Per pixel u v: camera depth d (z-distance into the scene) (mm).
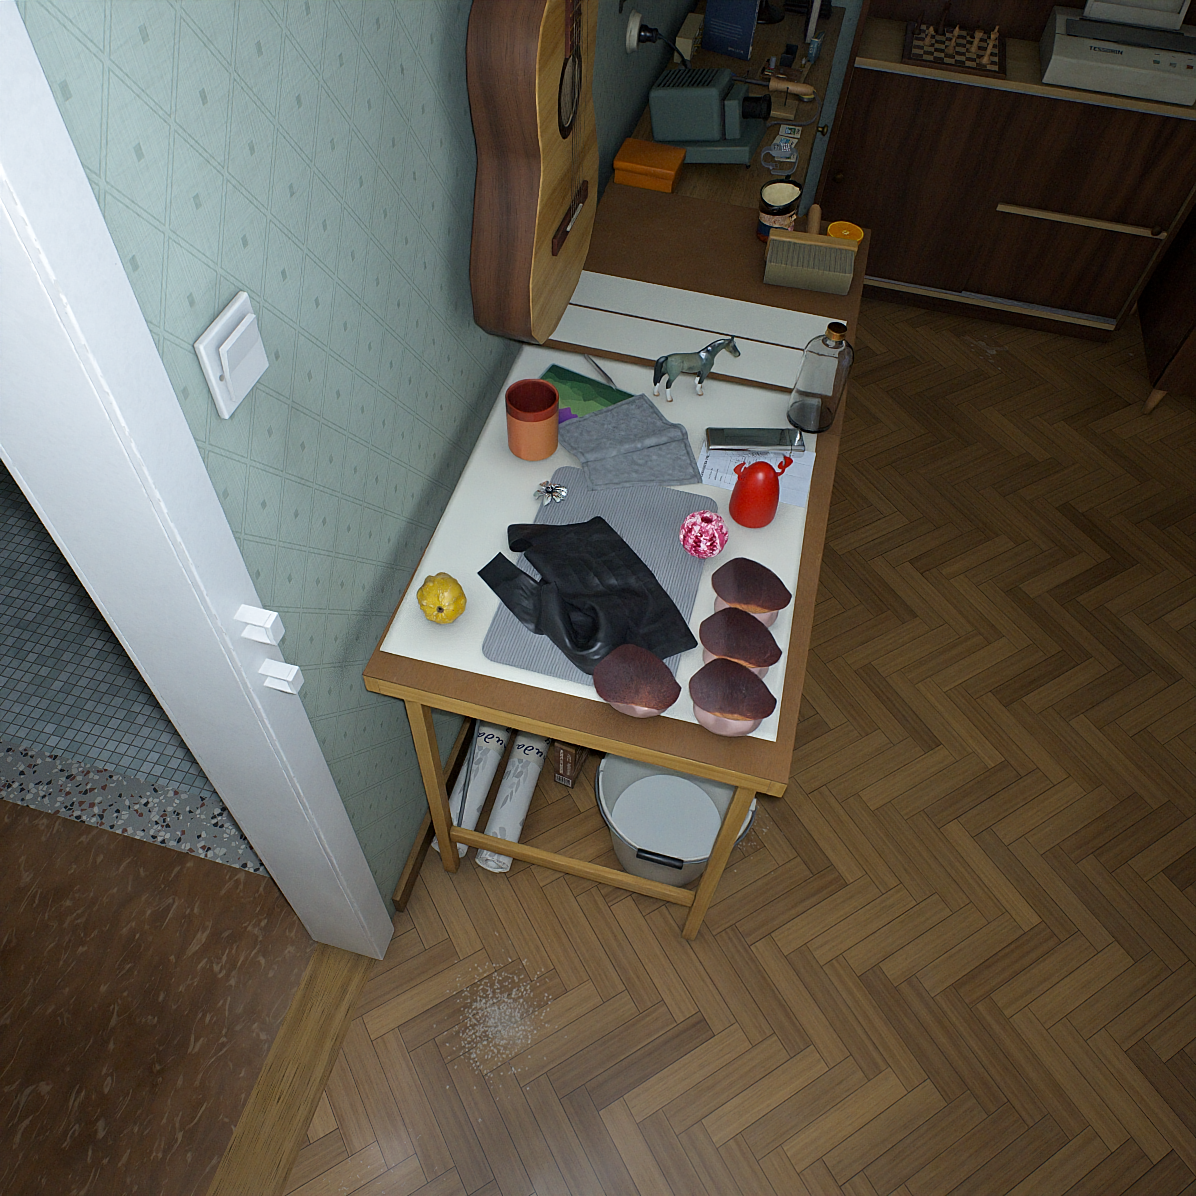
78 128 583
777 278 1750
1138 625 2314
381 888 1668
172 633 913
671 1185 1548
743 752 1150
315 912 1600
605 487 1406
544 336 1373
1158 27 2471
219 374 781
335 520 1100
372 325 1075
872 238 2932
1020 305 2970
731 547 1355
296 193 849
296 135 827
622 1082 1639
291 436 947
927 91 2568
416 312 1196
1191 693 2196
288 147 819
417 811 1788
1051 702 2164
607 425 1490
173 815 1905
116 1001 1684
